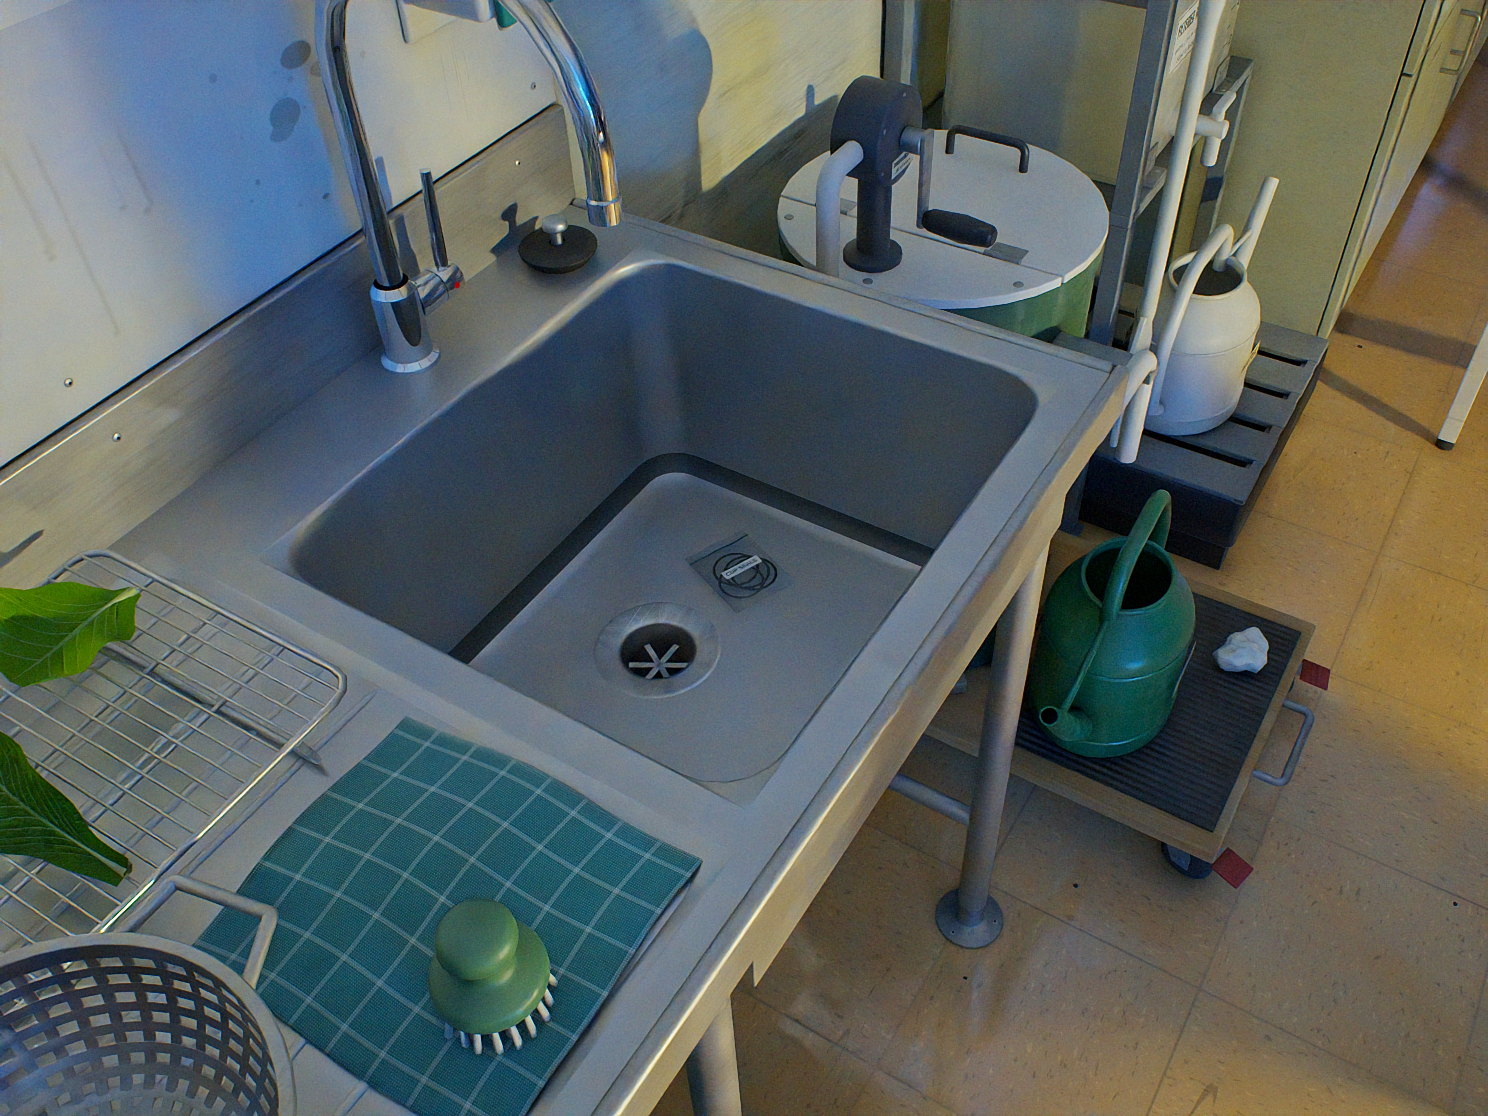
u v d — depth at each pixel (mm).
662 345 1358
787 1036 1654
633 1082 707
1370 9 2050
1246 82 2173
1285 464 2382
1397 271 2806
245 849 832
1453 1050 1610
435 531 1179
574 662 1263
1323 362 2386
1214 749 1783
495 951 686
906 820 1874
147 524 1044
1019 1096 1590
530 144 1285
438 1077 718
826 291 1242
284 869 816
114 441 996
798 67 1705
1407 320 2680
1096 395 1111
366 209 1070
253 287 1070
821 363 1263
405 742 883
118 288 964
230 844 835
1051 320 1497
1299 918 1743
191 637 964
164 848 835
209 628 969
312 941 780
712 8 1491
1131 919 1751
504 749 879
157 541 1029
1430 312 2697
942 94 2132
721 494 1423
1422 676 2025
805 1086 1608
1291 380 2283
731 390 1353
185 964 656
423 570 1182
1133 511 2206
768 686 1233
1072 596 1694
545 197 1334
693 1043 761
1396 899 1757
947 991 1689
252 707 914
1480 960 1691
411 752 877
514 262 1298
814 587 1322
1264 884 1781
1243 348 2099
